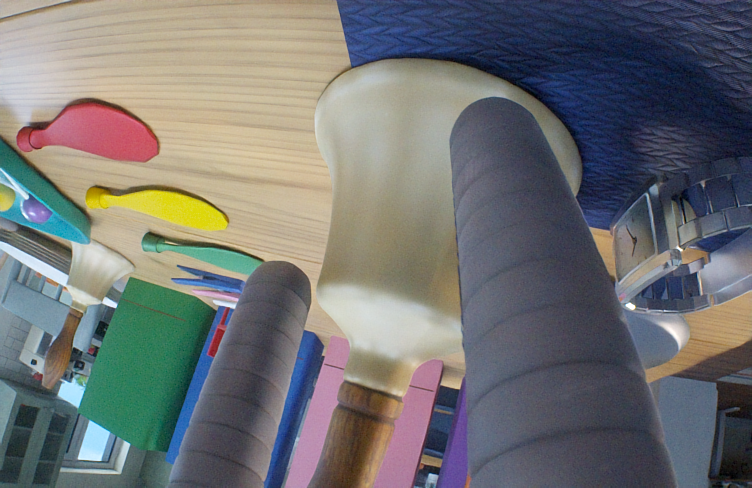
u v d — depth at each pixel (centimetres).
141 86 14.1
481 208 5.1
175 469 6.5
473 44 9.0
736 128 8.1
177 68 12.7
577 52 8.2
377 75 10.0
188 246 28.6
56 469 243.5
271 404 7.8
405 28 9.1
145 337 46.2
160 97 14.4
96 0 10.4
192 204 21.9
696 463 245.9
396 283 9.5
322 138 12.5
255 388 7.8
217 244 27.9
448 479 37.1
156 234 30.1
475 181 5.7
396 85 9.7
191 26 10.9
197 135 16.2
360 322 10.1
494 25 8.4
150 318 47.2
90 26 11.5
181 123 15.7
